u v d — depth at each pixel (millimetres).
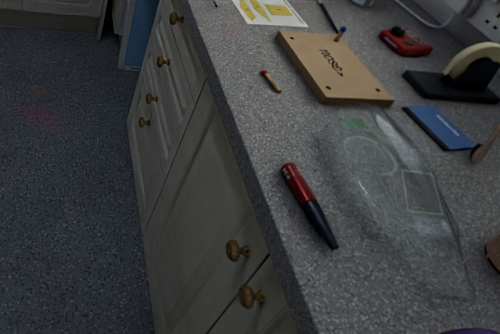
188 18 992
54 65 2222
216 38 902
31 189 1654
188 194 1022
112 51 2369
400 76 877
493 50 793
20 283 1389
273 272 649
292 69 851
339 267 544
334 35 931
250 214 745
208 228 895
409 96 830
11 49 2278
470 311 521
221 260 825
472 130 776
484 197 660
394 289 531
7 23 2411
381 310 509
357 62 864
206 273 900
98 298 1382
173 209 1139
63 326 1309
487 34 921
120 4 2118
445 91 832
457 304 526
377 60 911
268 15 999
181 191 1090
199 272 928
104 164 1784
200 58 898
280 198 614
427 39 1003
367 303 514
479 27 939
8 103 1981
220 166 862
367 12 1069
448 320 510
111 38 2459
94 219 1590
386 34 962
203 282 914
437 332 498
